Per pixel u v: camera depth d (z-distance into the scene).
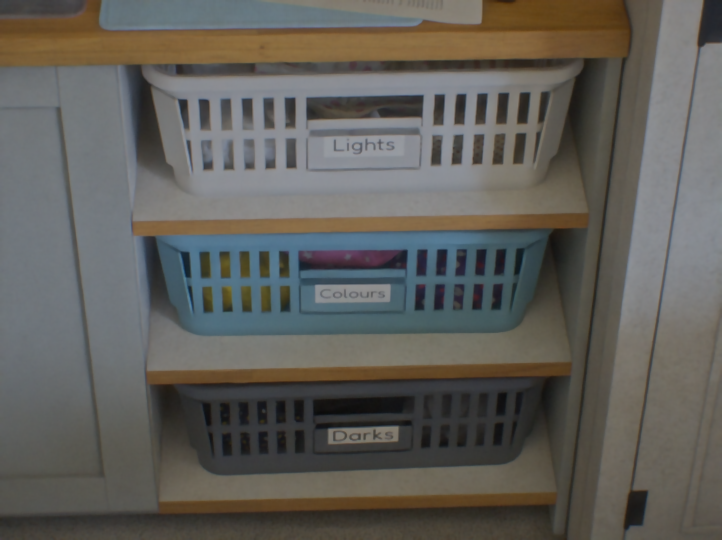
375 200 2.350
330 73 2.213
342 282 2.468
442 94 2.420
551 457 2.729
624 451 2.402
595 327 2.435
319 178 2.336
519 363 2.503
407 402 2.735
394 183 2.349
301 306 2.499
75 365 2.478
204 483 2.682
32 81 2.166
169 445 2.738
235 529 2.734
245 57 2.130
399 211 2.333
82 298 2.401
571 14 2.151
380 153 2.309
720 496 2.473
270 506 2.666
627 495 2.458
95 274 2.364
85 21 2.129
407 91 2.239
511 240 2.402
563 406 2.596
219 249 2.417
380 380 2.562
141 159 2.408
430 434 2.716
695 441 2.401
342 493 2.670
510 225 2.340
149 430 2.554
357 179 2.340
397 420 2.627
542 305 2.592
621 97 2.211
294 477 2.692
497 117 2.396
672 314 2.252
